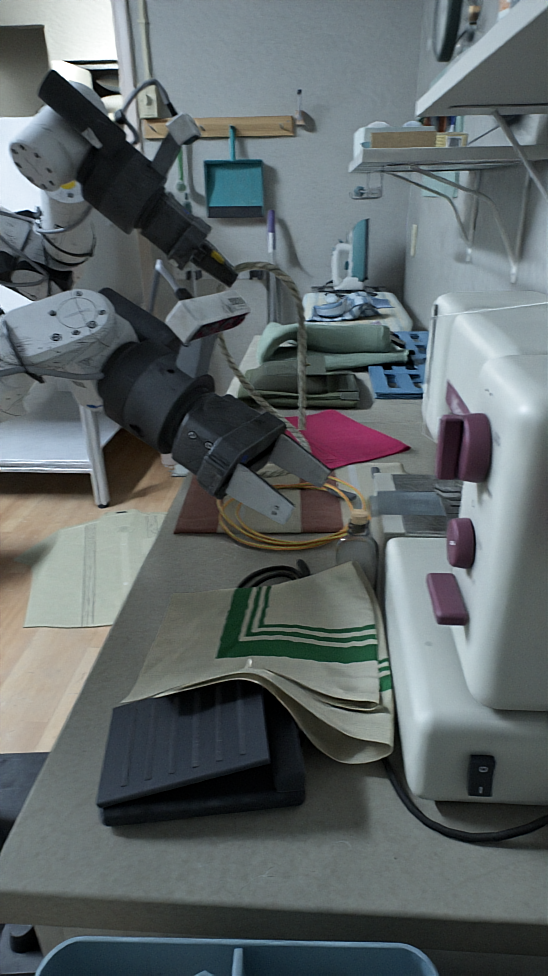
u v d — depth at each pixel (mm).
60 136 694
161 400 537
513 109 870
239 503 767
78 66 3885
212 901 343
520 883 349
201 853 367
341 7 2319
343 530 699
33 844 374
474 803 395
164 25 2378
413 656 404
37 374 541
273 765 386
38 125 688
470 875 353
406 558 508
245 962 269
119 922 355
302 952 264
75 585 2214
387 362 1324
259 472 820
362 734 410
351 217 2639
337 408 1119
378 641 508
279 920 344
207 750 386
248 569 644
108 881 353
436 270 1938
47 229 859
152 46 2411
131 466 3193
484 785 360
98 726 456
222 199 2609
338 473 853
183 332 495
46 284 918
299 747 396
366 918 338
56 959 264
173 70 2442
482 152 971
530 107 822
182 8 2351
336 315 1973
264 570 635
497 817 386
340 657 503
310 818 387
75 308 549
